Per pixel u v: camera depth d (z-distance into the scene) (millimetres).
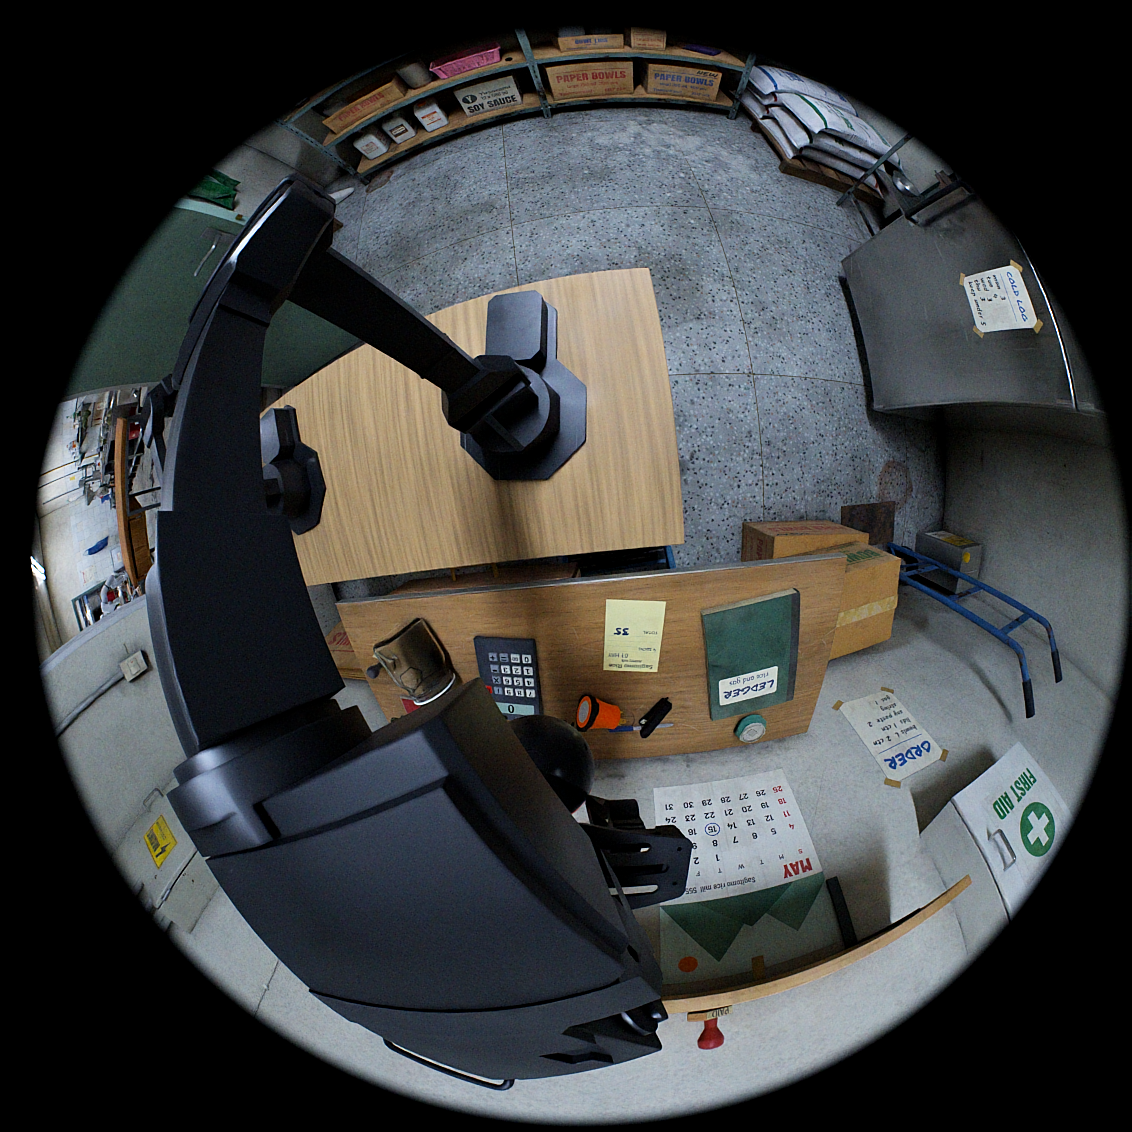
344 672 1092
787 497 1174
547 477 480
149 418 143
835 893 249
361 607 626
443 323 413
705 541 1276
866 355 890
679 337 1017
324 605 1482
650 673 601
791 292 860
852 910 203
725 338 992
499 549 535
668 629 567
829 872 296
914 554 965
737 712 591
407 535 544
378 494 523
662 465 466
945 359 426
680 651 580
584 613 572
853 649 796
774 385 1029
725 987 169
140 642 386
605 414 449
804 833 393
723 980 183
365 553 566
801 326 913
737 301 924
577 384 429
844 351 910
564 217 845
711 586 533
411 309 176
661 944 273
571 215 839
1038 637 385
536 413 383
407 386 454
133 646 348
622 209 808
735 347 1000
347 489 525
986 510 723
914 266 326
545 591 566
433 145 576
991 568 725
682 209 774
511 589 573
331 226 70
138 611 394
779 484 1161
